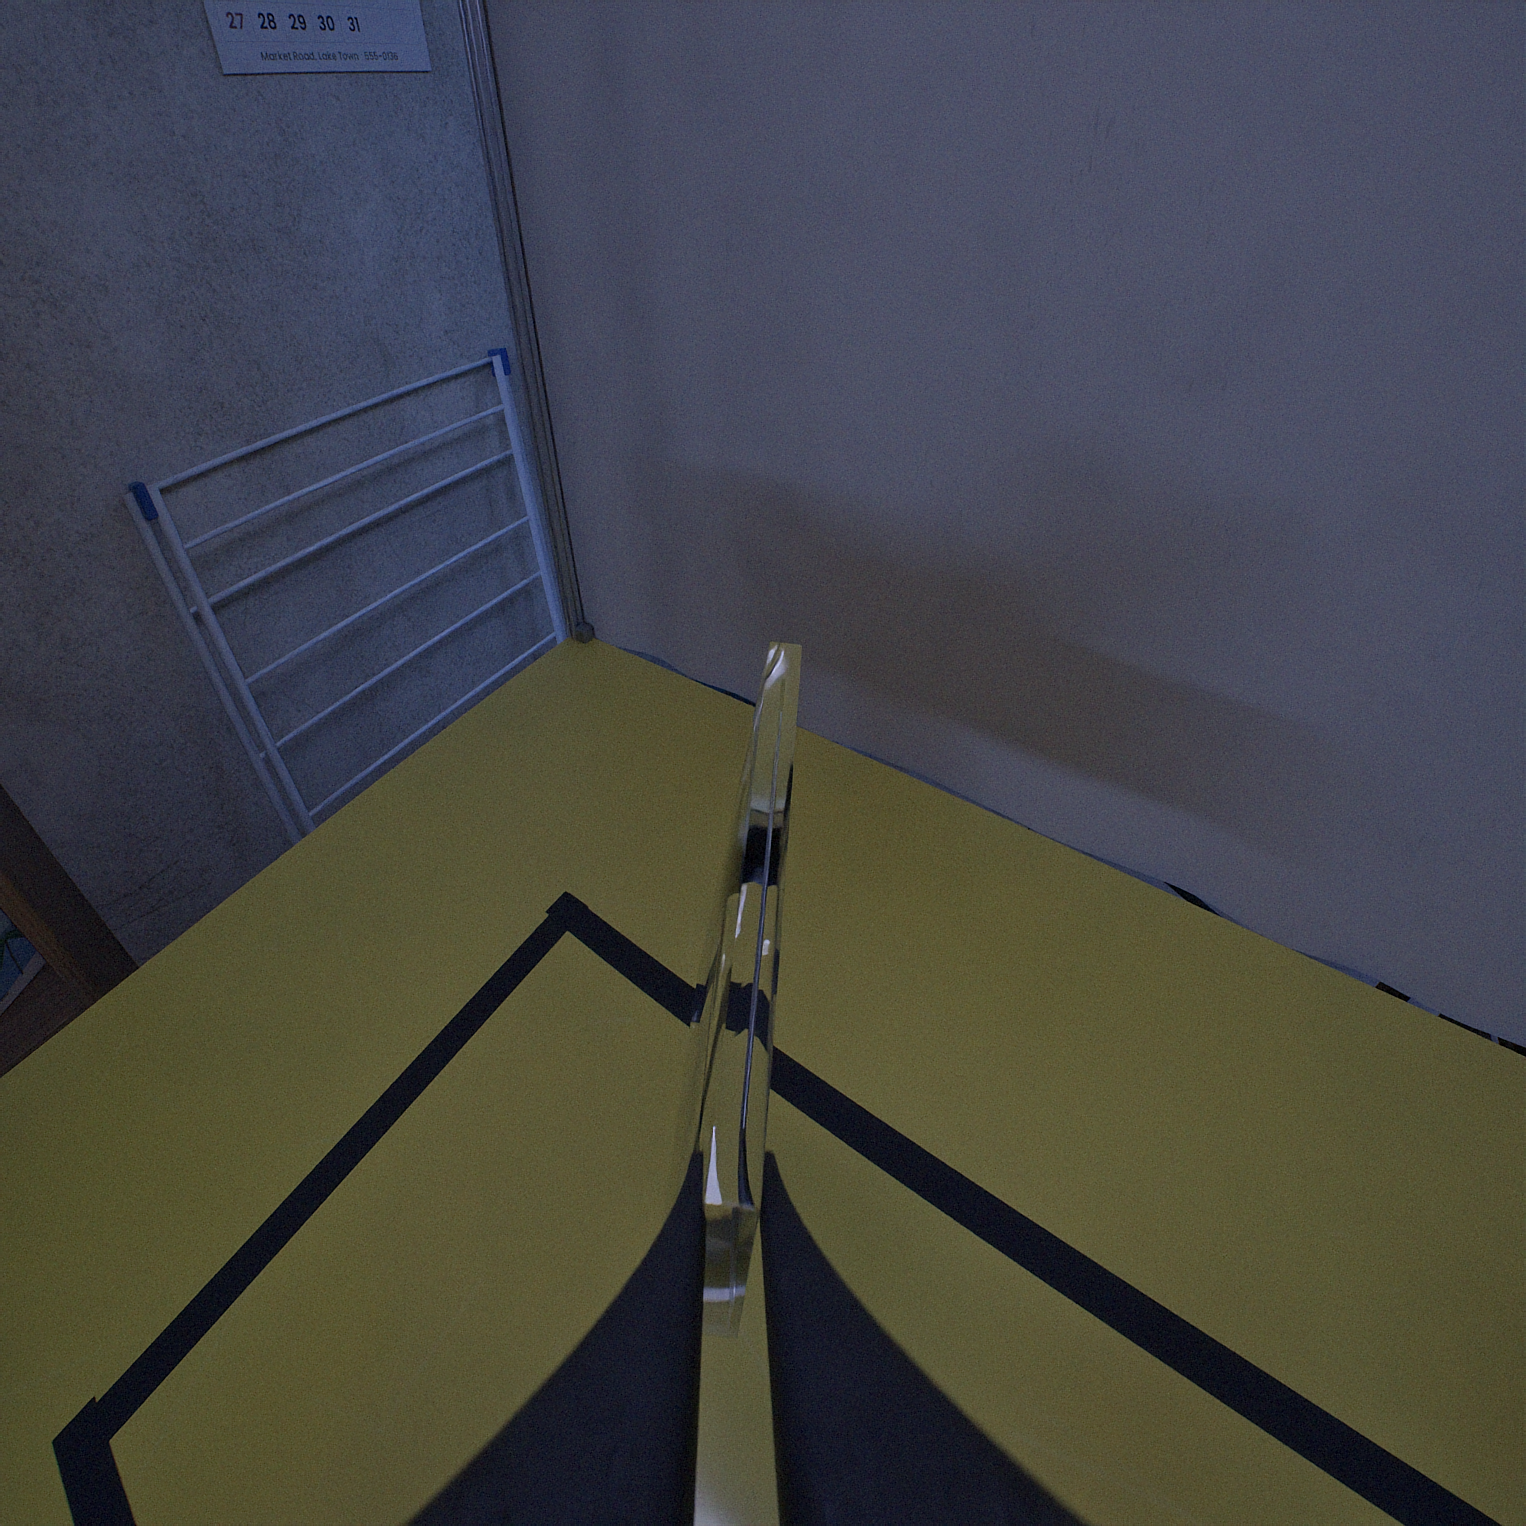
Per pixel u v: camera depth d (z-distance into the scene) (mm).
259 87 711
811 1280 92
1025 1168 433
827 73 455
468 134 941
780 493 663
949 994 534
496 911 620
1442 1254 361
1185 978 523
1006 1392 346
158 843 850
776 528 687
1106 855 618
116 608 744
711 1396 355
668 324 650
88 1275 394
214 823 911
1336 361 361
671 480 744
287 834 1013
